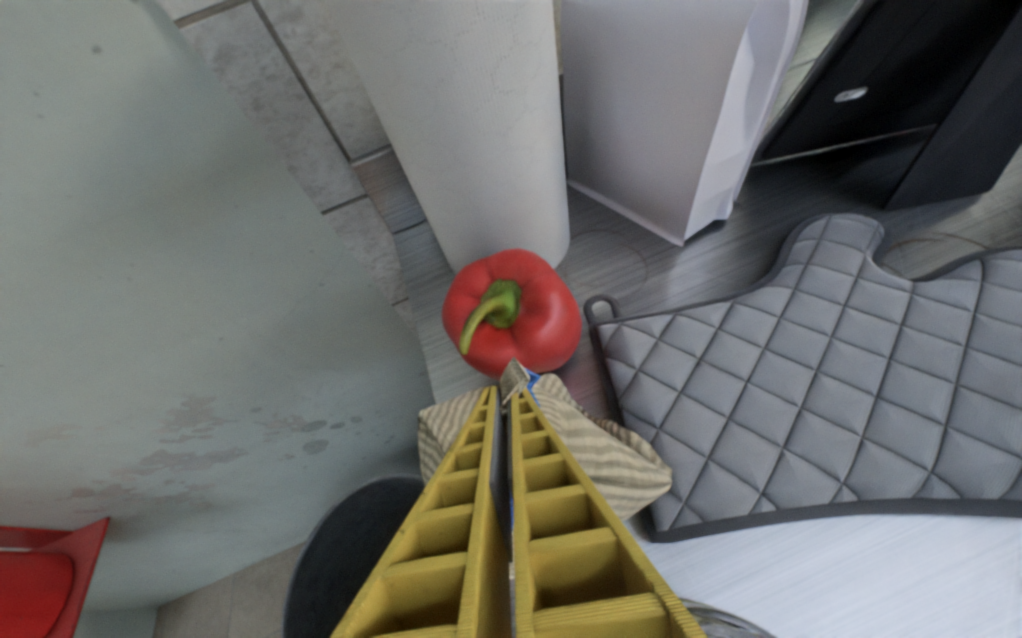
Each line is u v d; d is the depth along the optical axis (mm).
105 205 284
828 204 270
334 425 634
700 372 191
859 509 153
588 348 244
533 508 59
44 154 250
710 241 274
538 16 166
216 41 234
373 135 307
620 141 262
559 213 261
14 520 528
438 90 169
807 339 189
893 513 151
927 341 176
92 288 326
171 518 679
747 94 209
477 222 233
